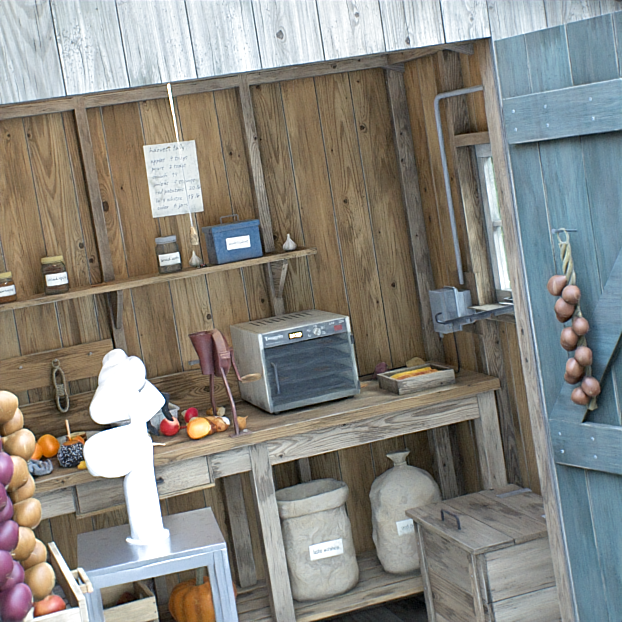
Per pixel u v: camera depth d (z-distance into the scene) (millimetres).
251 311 4873
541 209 2880
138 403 3608
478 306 4548
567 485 2972
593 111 2675
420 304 5050
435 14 2917
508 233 3049
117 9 2701
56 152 4635
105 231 4634
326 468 4985
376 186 5009
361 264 5001
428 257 5043
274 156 4880
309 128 4919
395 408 4393
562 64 2751
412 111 4959
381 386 4619
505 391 4605
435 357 5066
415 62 4858
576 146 2758
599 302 2757
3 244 4589
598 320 2769
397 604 4991
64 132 4647
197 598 4364
